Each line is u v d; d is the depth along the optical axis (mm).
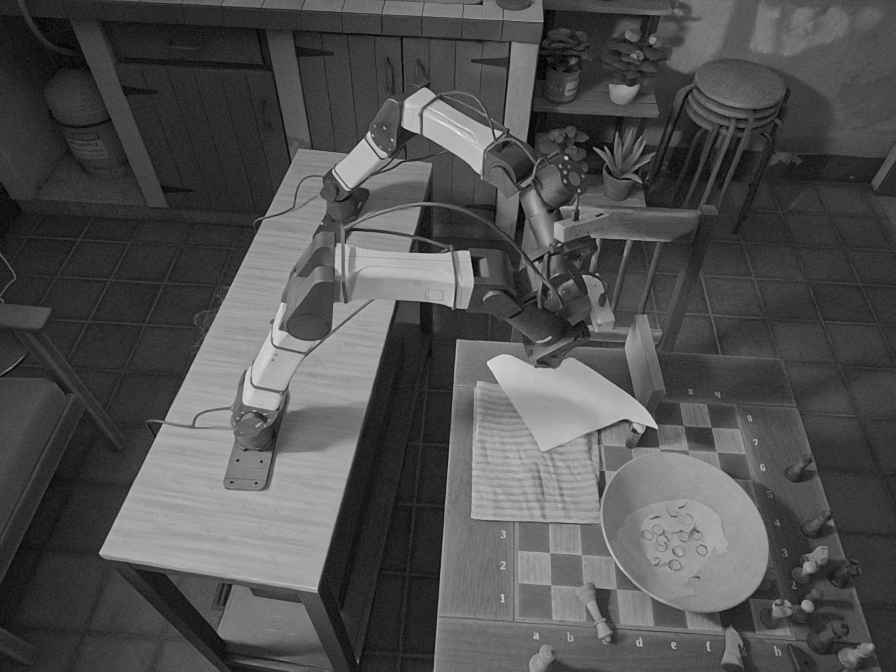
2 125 2417
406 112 1150
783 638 1015
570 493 1146
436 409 2138
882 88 2593
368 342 1317
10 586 1760
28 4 1941
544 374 1259
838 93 2620
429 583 1789
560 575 1068
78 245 2574
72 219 2666
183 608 1288
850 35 2443
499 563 1078
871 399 2201
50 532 1854
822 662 995
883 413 2167
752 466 1201
